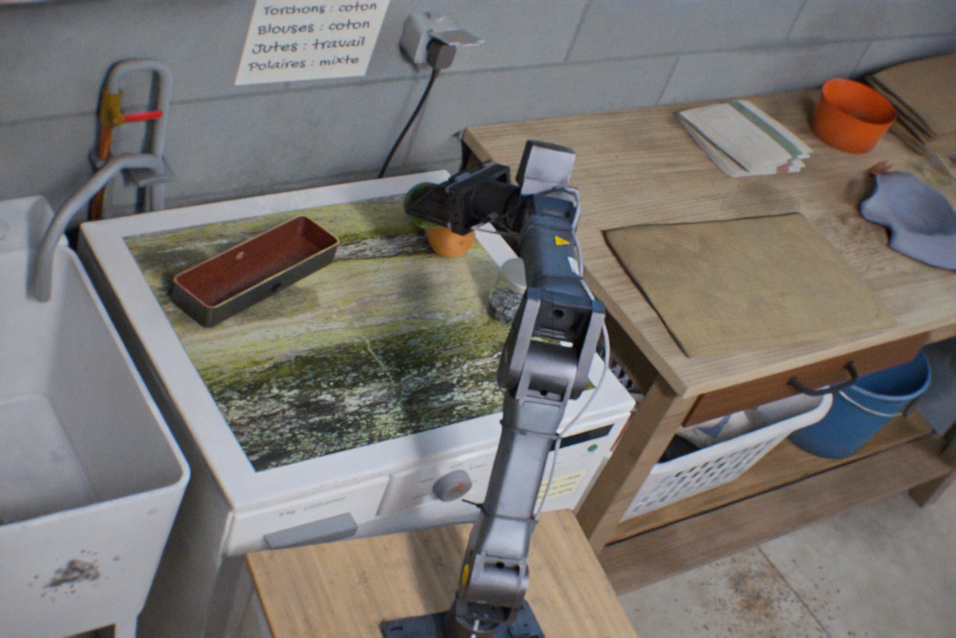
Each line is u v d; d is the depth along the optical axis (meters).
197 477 1.699
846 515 3.059
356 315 1.904
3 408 1.990
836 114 2.489
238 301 1.823
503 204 1.754
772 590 2.837
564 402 1.499
